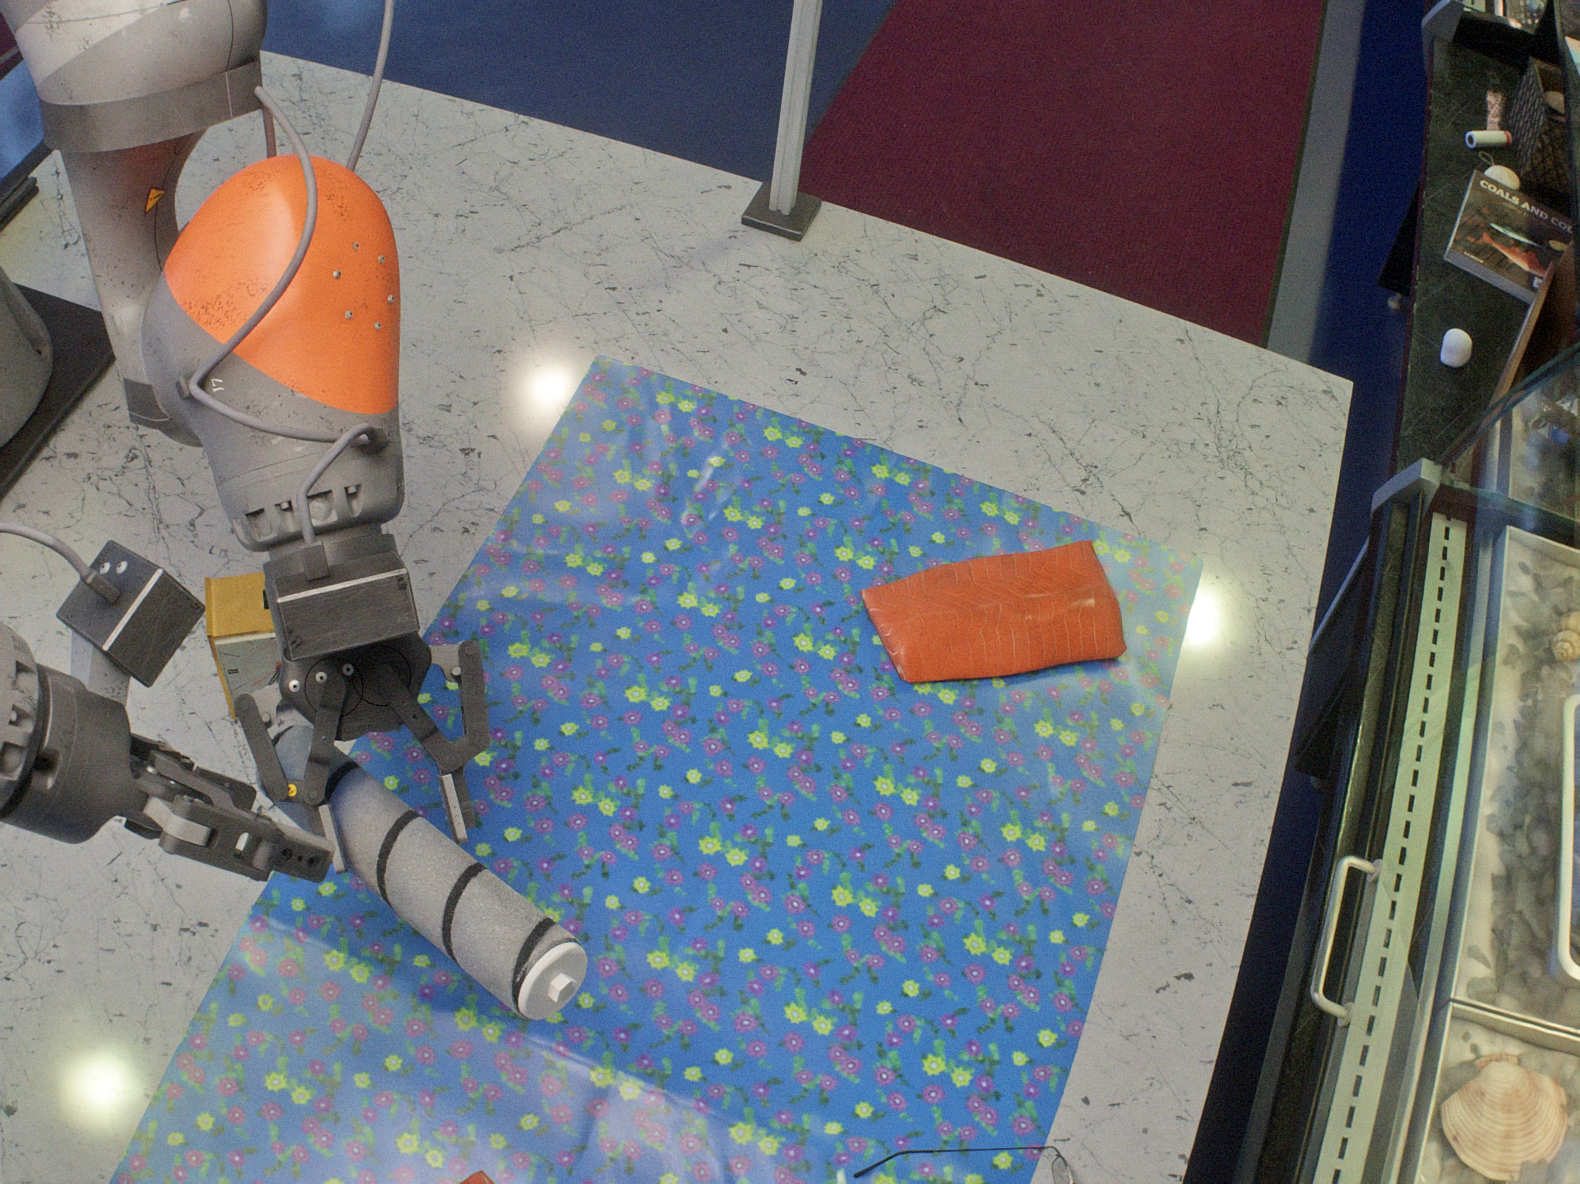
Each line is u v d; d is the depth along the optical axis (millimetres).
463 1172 973
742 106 3064
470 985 1051
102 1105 965
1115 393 1451
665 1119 1006
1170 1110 1042
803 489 1344
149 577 689
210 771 806
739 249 1519
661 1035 1045
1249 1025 2003
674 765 1174
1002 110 3132
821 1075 1040
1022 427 1413
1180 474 1399
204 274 801
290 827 754
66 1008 1003
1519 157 2268
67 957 1026
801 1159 997
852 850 1146
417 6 3204
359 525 845
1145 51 3338
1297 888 2135
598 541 1291
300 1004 1029
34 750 660
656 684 1215
